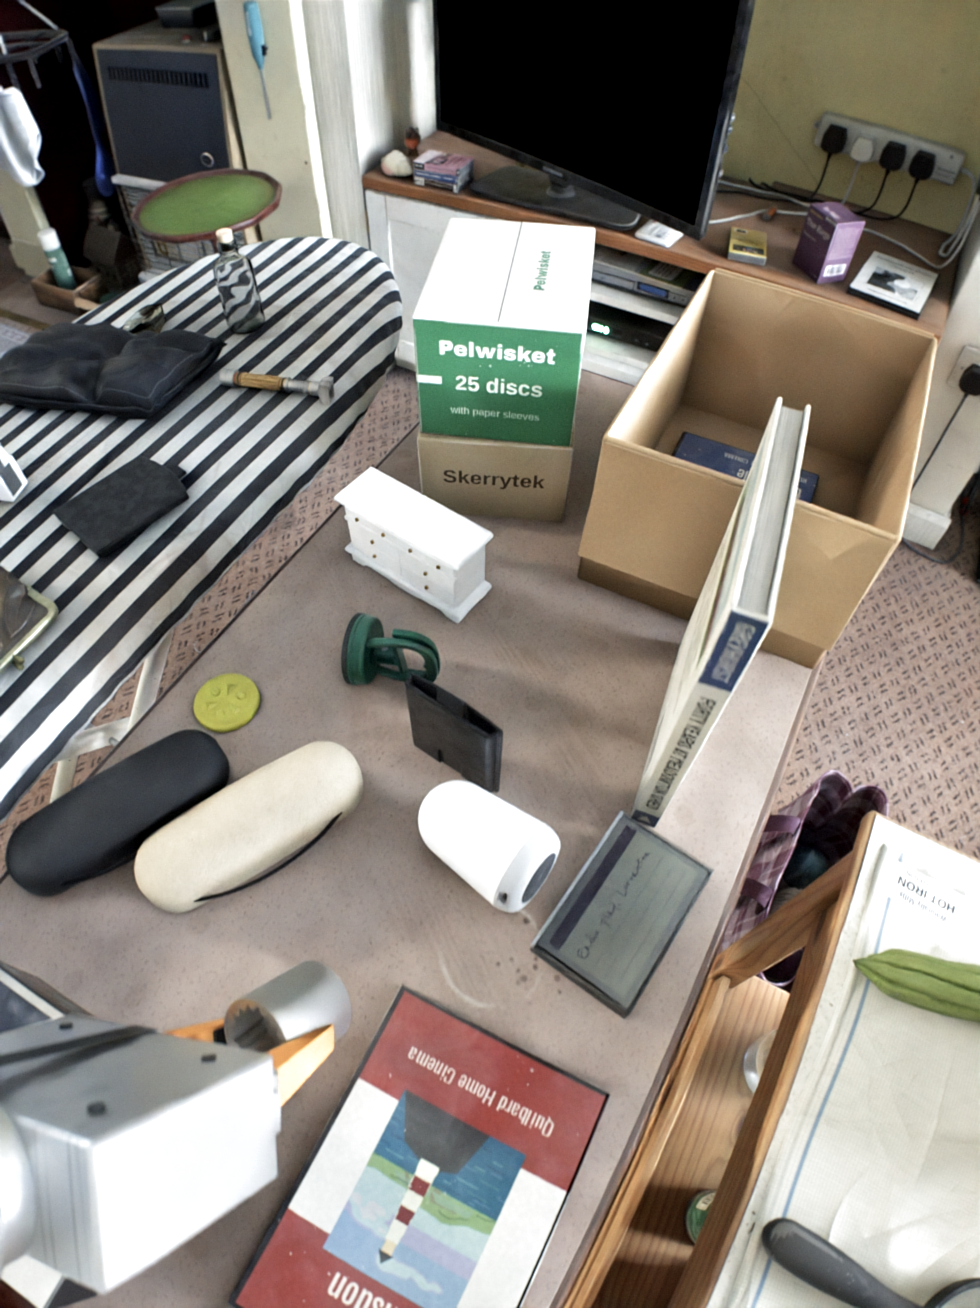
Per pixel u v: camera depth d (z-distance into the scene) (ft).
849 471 2.263
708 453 2.239
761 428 2.367
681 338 1.992
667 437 2.352
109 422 2.166
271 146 5.035
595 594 2.008
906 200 4.625
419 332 1.717
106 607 1.759
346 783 1.568
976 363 4.171
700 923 1.512
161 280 2.644
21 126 5.326
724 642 1.057
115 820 1.513
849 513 2.158
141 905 1.540
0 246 8.270
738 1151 1.543
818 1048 1.366
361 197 5.149
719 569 1.404
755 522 1.096
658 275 4.703
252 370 2.300
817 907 1.855
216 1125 0.801
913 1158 1.241
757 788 1.681
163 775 1.570
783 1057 1.588
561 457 1.960
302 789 1.550
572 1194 1.238
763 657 1.885
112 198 7.304
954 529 5.382
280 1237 1.165
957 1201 1.190
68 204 7.204
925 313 3.983
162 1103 0.749
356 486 1.902
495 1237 1.167
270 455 2.061
